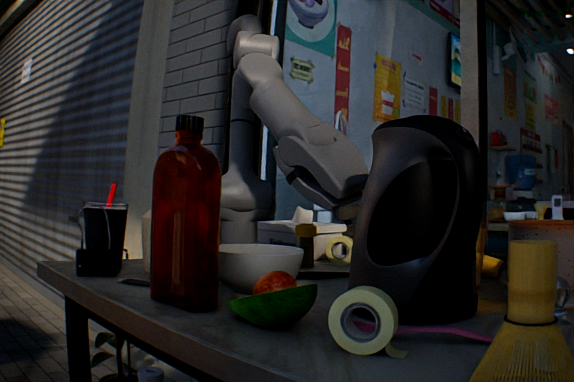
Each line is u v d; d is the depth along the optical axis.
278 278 0.427
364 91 2.852
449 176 0.498
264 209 0.828
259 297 0.405
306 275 0.706
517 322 0.277
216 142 1.685
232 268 0.527
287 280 0.430
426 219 0.480
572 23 4.737
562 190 6.728
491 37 4.700
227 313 0.473
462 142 0.463
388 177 0.499
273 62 0.731
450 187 0.496
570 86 7.792
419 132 0.492
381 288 0.475
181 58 1.899
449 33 3.712
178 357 0.385
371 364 0.344
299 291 0.409
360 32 2.849
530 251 0.279
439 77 3.681
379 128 0.534
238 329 0.418
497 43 4.836
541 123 6.069
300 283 0.673
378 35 3.008
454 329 0.403
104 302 0.476
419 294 0.461
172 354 0.390
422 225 0.479
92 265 0.581
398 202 0.485
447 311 0.467
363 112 2.832
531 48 5.287
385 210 0.490
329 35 2.604
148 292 0.532
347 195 0.640
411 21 3.369
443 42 3.777
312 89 2.470
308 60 2.455
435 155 0.493
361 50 2.848
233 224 0.805
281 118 0.676
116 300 0.472
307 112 0.692
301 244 0.829
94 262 0.584
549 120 6.427
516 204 3.761
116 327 0.533
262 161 1.810
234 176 0.830
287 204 2.272
